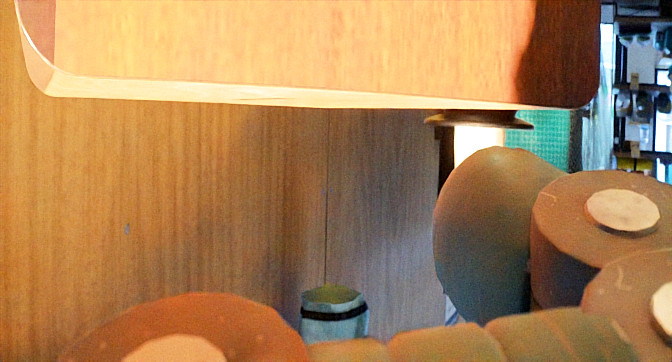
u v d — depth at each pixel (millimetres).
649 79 5851
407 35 139
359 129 1211
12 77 500
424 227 1652
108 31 113
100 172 601
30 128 520
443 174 1188
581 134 1152
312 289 957
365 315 927
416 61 140
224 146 799
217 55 122
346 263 1180
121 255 633
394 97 148
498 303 79
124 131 630
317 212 1057
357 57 134
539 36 154
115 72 114
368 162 1261
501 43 150
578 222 71
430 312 1749
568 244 68
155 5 116
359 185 1223
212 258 784
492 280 80
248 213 858
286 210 957
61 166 555
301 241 1007
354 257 1215
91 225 592
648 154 3662
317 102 217
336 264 1138
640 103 3715
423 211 1637
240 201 838
